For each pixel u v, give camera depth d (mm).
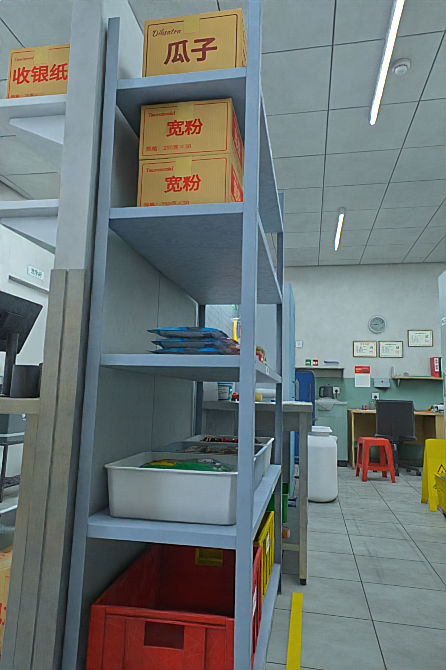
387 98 3135
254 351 1128
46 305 5401
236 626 1039
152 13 2500
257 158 1198
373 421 6523
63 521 1113
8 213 1361
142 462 1475
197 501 1161
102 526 1131
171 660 1109
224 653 1094
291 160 3958
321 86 3026
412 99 3142
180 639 1441
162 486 1178
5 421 3805
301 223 5362
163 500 1176
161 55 1394
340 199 4699
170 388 1965
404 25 2540
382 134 3550
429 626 1869
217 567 1642
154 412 1764
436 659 1639
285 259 6762
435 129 3478
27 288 5045
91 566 1266
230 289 2041
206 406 2392
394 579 2332
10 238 4647
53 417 1158
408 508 3870
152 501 1181
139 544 1615
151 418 1731
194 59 1372
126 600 1361
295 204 4843
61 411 1157
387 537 3032
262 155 1637
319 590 2165
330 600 2064
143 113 1355
